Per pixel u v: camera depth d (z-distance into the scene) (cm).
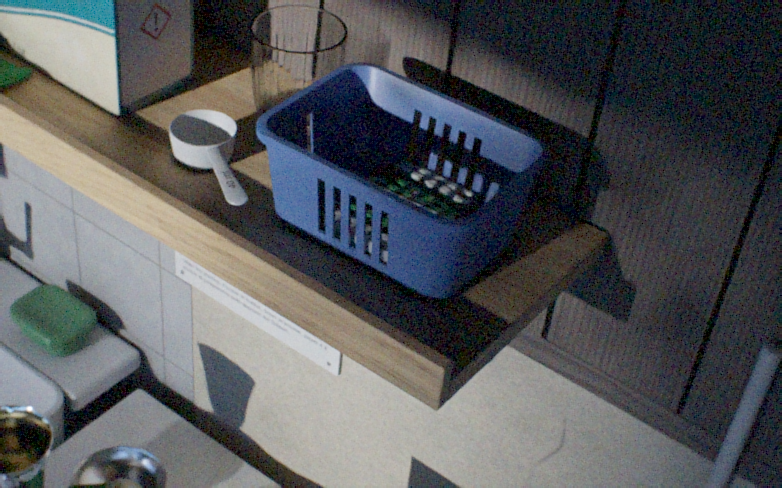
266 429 140.4
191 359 143.1
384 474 129.7
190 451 140.7
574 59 88.2
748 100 81.0
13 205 152.6
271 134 85.1
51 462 137.3
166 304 140.6
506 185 82.9
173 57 101.3
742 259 87.5
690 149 85.8
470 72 95.0
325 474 137.1
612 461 106.5
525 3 88.5
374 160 97.4
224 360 138.8
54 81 103.4
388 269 85.9
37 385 144.6
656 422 100.6
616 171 90.9
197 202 92.0
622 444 104.7
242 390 139.5
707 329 93.7
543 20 88.2
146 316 144.9
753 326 89.7
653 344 96.9
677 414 98.9
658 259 92.5
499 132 89.2
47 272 155.5
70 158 93.5
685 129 85.3
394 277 86.0
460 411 116.4
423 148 94.1
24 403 149.0
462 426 117.4
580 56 87.7
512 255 90.5
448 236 80.4
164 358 147.1
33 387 145.5
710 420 96.9
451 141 92.2
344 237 86.9
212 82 105.5
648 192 90.0
